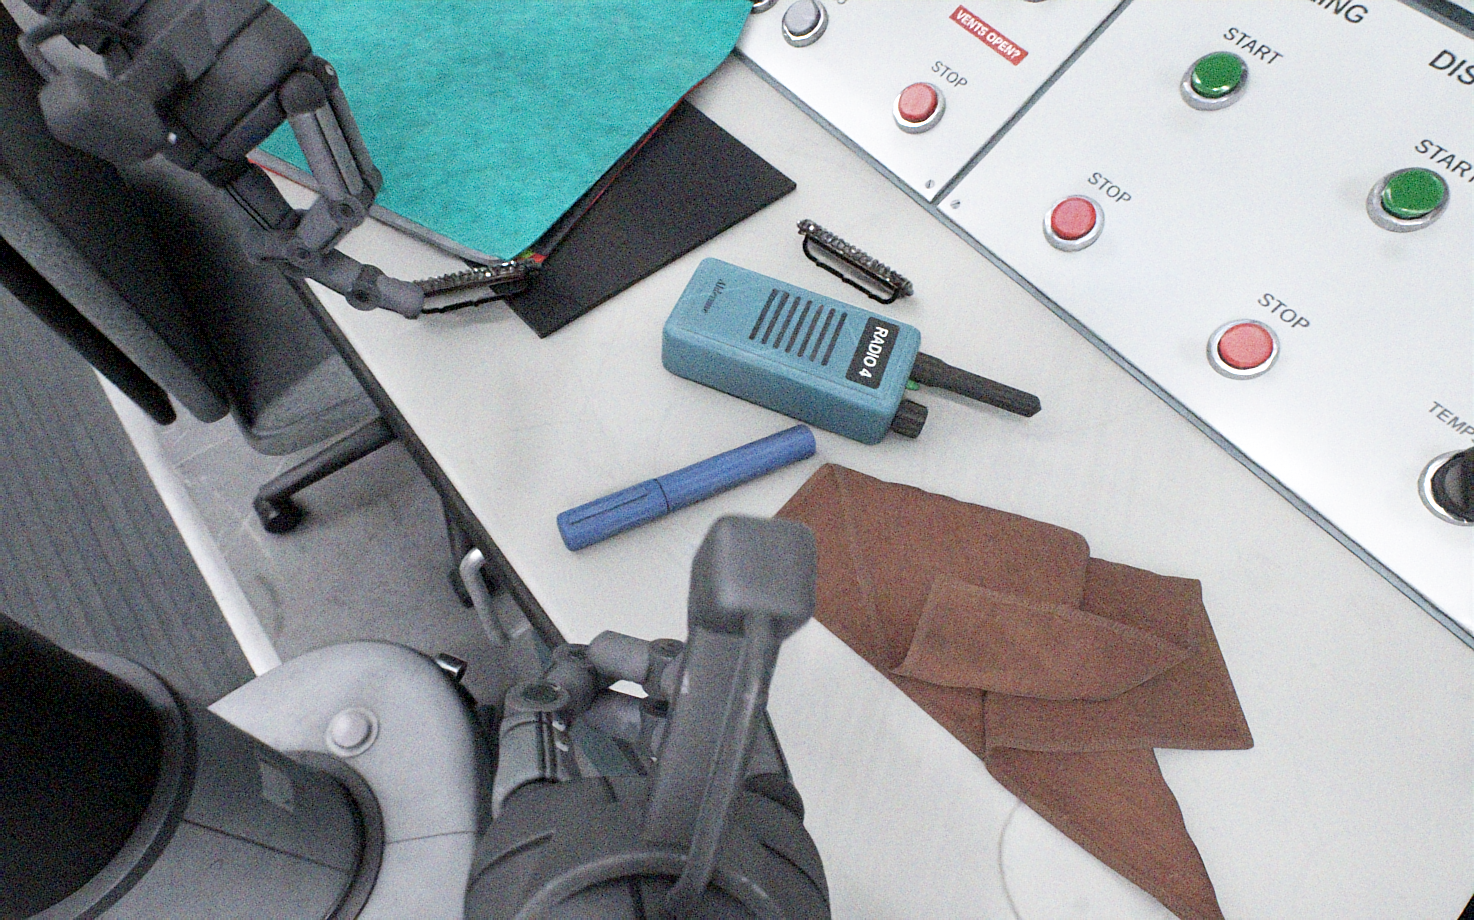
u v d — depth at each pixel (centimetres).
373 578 114.7
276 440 73.8
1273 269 41.5
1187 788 32.8
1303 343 40.6
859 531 37.3
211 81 22.2
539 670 109.8
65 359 129.3
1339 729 34.6
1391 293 39.4
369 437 114.4
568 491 37.7
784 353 38.3
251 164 25.9
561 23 54.3
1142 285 43.8
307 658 82.4
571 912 11.0
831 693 33.7
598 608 34.9
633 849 11.1
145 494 118.4
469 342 41.7
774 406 40.1
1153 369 43.1
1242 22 43.5
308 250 26.2
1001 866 30.8
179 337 65.2
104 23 20.5
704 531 37.2
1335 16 41.8
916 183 49.5
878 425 38.3
